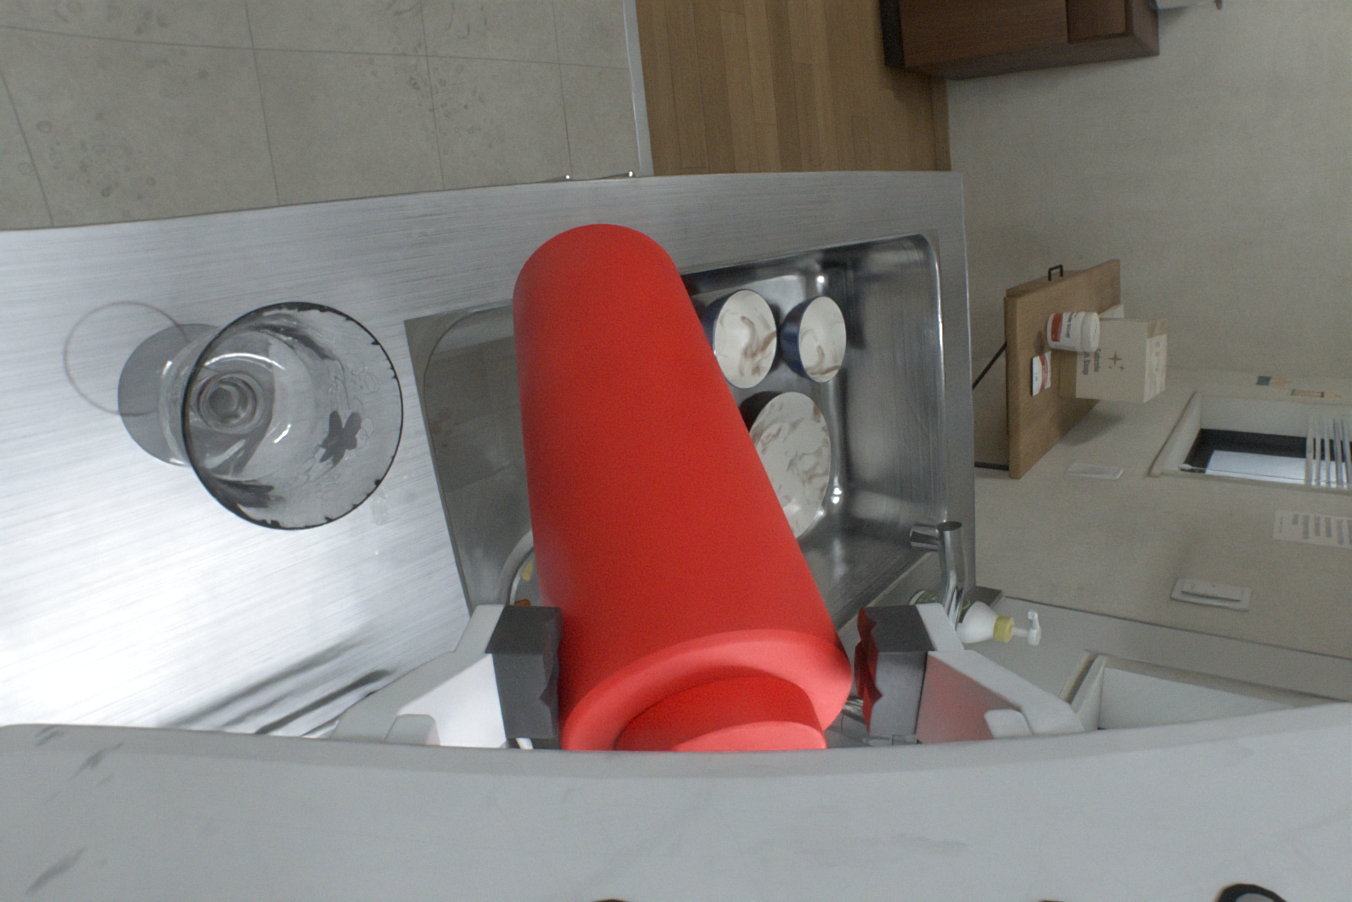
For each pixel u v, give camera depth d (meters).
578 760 0.086
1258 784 0.082
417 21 1.227
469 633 0.122
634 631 0.124
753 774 0.085
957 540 0.696
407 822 0.074
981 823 0.078
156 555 0.338
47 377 0.297
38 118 0.834
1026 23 2.152
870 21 2.420
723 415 0.175
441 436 0.670
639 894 0.068
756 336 0.964
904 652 0.124
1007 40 2.201
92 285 0.307
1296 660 0.924
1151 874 0.071
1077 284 1.953
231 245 0.355
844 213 0.818
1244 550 1.249
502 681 0.120
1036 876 0.071
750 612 0.127
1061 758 0.087
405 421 0.448
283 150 1.081
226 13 0.984
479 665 0.115
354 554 0.427
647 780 0.083
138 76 0.910
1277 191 2.231
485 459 0.710
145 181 0.933
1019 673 0.995
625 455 0.154
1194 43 2.242
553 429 0.170
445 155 1.312
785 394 1.052
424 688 0.107
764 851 0.074
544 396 0.181
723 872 0.071
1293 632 0.994
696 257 0.642
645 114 1.685
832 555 1.078
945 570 0.705
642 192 0.586
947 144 2.838
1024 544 1.383
